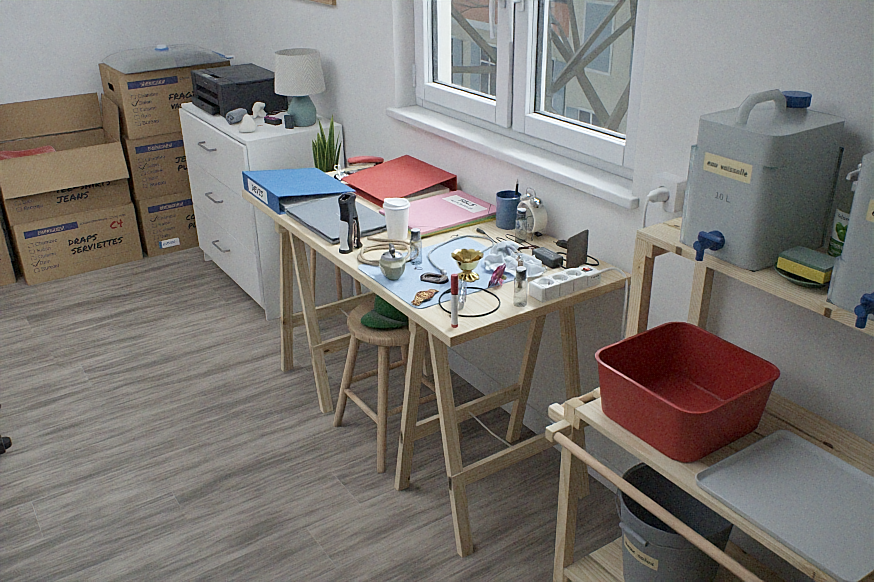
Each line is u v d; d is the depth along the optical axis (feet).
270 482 8.539
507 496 8.292
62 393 10.124
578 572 6.742
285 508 8.175
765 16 5.618
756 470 5.401
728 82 5.998
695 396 6.196
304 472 8.679
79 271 13.313
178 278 13.116
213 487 8.480
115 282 13.012
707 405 6.086
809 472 5.375
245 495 8.360
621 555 6.907
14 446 9.160
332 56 11.129
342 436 9.245
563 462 6.394
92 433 9.361
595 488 8.384
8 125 13.013
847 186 5.432
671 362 6.412
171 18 13.880
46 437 9.304
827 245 5.663
